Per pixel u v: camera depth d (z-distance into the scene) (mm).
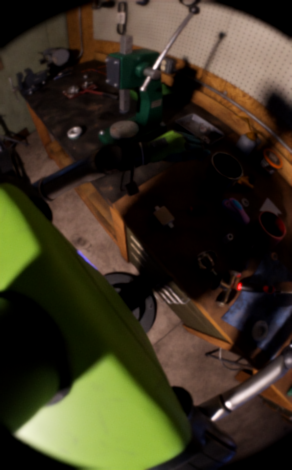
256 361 448
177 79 797
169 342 1261
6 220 103
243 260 503
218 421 992
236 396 323
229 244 575
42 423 58
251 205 638
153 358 129
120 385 79
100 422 67
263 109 589
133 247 886
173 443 64
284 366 308
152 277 993
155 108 596
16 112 1420
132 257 1105
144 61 368
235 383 1148
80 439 58
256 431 901
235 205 559
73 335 86
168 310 1346
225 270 545
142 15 487
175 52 631
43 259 99
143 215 577
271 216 543
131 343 101
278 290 490
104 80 886
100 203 1320
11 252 96
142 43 688
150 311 1288
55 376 64
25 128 1704
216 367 1204
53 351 72
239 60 460
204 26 402
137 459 55
